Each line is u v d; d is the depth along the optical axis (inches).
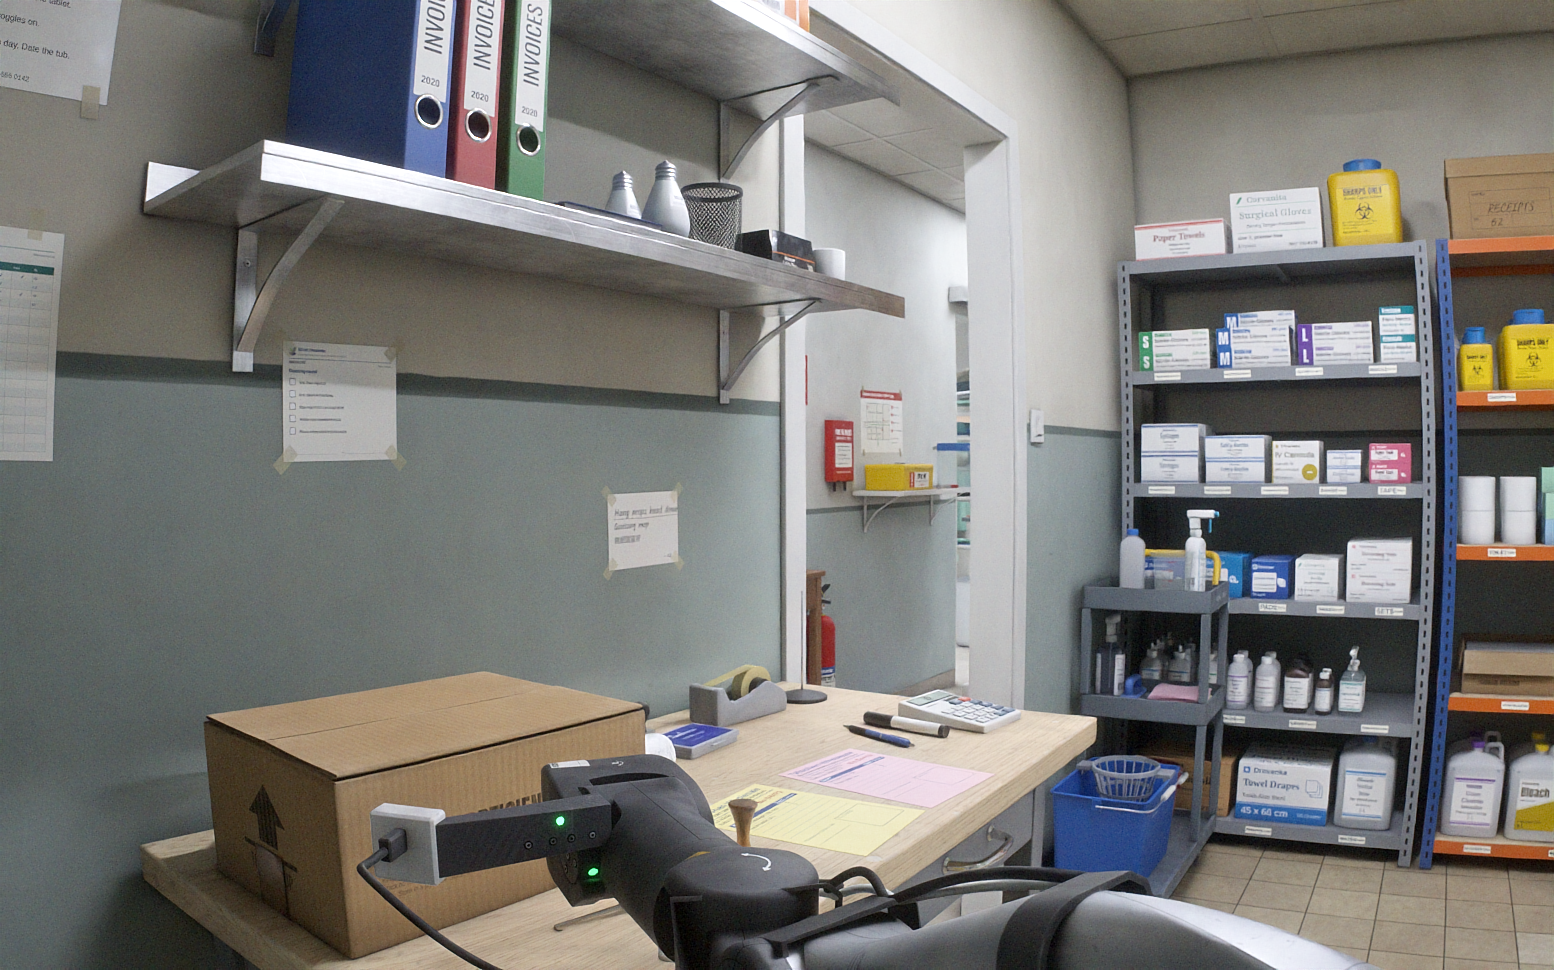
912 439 213.01
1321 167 129.79
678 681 61.39
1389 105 123.74
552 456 53.39
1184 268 124.52
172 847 34.04
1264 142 134.36
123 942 33.32
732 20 51.93
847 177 193.13
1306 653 122.74
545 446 53.00
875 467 191.76
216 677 37.80
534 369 52.38
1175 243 126.66
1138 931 9.29
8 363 30.99
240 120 38.51
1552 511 99.78
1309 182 130.87
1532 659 100.48
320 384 42.12
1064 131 120.06
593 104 55.66
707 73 59.66
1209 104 138.78
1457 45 117.53
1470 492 105.83
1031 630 108.22
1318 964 8.08
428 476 46.92
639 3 49.53
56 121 32.00
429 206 34.69
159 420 36.08
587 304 55.49
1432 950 85.31
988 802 44.10
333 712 34.14
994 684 104.61
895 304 62.05
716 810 42.29
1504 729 114.85
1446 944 85.94
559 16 50.69
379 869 18.78
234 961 33.37
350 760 28.54
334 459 42.70
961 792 44.24
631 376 58.34
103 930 32.70
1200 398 140.60
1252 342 121.04
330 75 37.21
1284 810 117.35
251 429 39.44
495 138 37.56
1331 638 129.36
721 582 64.89
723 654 64.98
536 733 33.20
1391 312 110.32
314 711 34.10
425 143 34.92
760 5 50.93
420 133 34.71
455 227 40.89
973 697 105.94
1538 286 112.99
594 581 55.80
